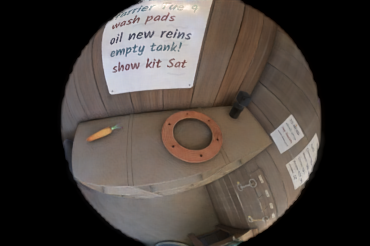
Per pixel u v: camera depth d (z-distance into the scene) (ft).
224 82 1.573
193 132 1.419
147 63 0.986
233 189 2.796
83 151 0.817
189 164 1.102
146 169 0.967
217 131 1.423
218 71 1.380
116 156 0.965
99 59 0.685
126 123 1.304
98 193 3.080
